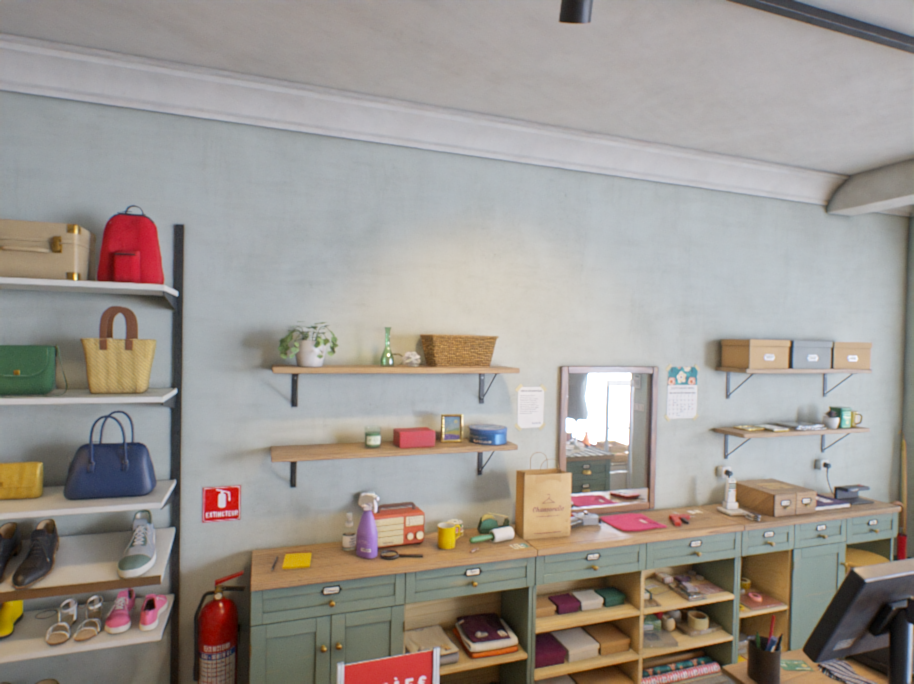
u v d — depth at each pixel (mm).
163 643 2272
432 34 1874
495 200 2714
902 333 3716
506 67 2090
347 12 1758
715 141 2805
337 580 2130
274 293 2383
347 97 2343
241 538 2363
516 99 2366
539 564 2435
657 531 2681
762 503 3009
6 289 2068
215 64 2116
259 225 2356
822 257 3455
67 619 2015
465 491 2698
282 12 1766
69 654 2163
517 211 2754
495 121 2567
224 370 2324
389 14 1764
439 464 2650
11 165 2064
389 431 2565
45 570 1909
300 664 2111
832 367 3226
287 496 2421
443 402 2650
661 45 1912
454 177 2641
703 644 2778
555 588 2825
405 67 2107
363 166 2496
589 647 2606
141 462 2024
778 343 3064
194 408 2290
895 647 1302
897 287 3689
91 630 1962
